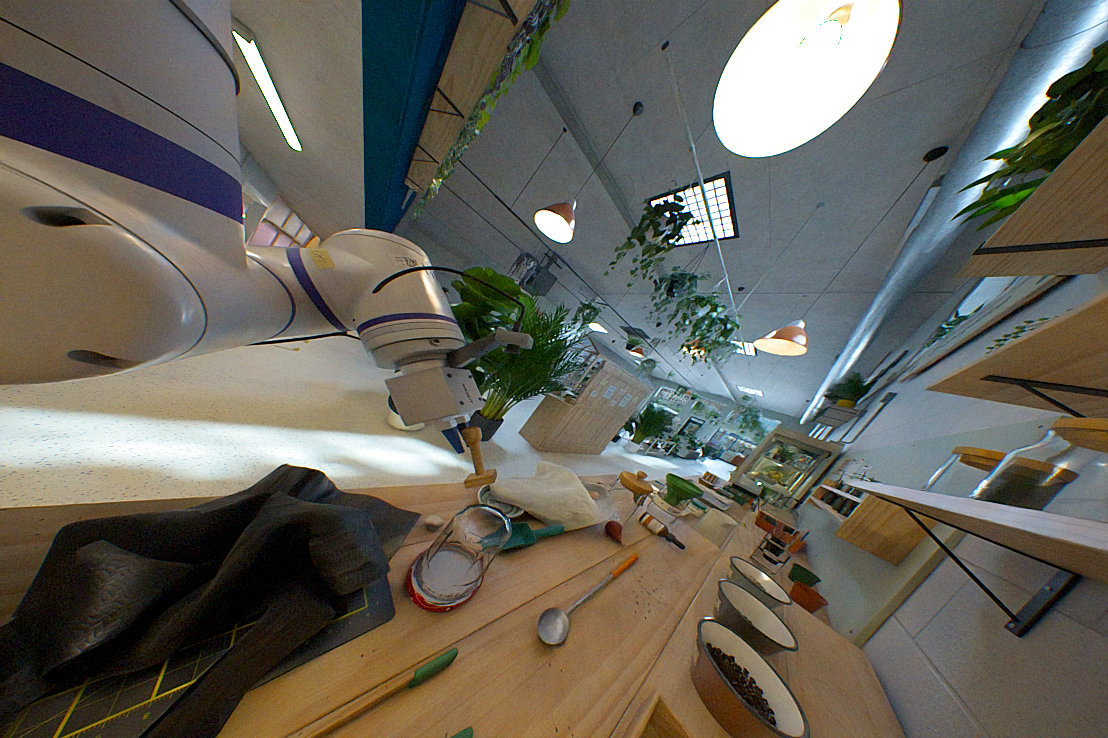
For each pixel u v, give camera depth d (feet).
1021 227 2.238
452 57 4.082
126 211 0.300
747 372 32.642
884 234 9.641
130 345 0.291
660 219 5.086
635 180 11.771
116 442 3.265
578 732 0.627
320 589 0.612
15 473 2.530
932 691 1.092
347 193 8.433
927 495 0.791
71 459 2.859
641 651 0.906
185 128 0.321
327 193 9.249
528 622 0.842
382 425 6.647
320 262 0.667
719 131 2.908
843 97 2.416
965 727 0.924
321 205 11.153
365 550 0.644
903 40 5.577
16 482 2.465
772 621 1.210
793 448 10.506
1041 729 0.778
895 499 1.062
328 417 5.946
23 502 2.345
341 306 0.716
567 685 0.714
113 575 0.448
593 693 0.720
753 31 2.179
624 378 10.713
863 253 10.715
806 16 2.283
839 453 6.956
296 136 5.982
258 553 0.549
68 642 0.395
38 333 0.256
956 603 1.276
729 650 0.968
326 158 6.580
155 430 3.678
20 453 2.714
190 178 0.338
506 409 8.785
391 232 21.746
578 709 0.671
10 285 0.238
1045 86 4.702
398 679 0.589
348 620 0.651
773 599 1.382
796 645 1.063
